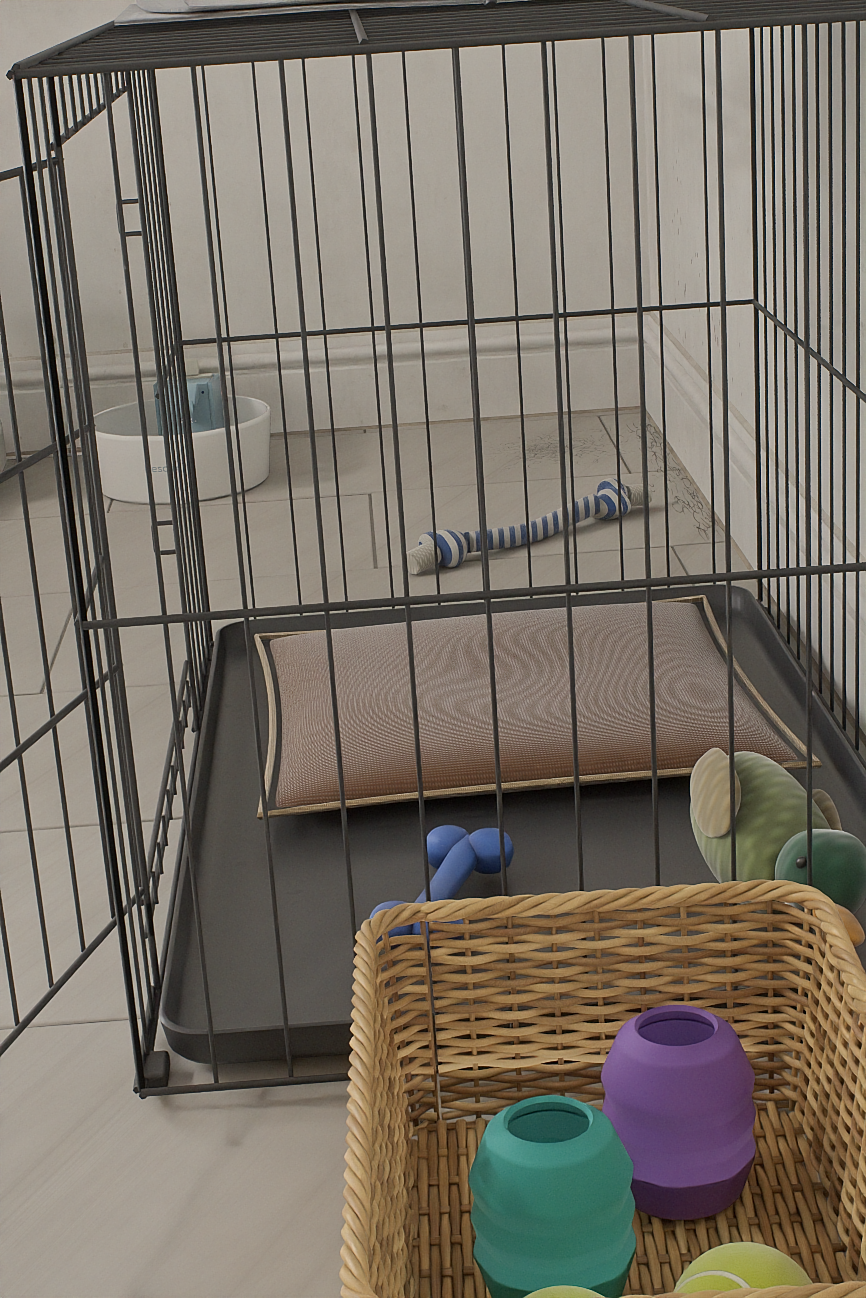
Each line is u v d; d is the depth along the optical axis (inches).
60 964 53.35
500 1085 44.58
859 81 55.72
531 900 43.55
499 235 105.47
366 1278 31.86
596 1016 44.30
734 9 44.10
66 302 43.74
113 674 47.79
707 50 85.52
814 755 59.37
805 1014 43.70
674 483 93.74
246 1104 46.41
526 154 104.24
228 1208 42.65
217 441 95.15
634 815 58.47
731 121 81.53
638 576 81.09
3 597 84.00
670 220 98.77
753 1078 40.36
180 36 49.93
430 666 66.22
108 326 106.06
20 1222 42.63
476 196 104.79
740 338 83.22
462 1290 39.25
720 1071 39.58
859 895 49.53
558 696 63.38
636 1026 40.53
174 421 67.34
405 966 43.82
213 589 83.07
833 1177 40.33
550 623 69.45
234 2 52.26
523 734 60.63
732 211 82.81
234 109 102.89
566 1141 36.82
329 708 63.59
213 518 93.32
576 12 47.10
